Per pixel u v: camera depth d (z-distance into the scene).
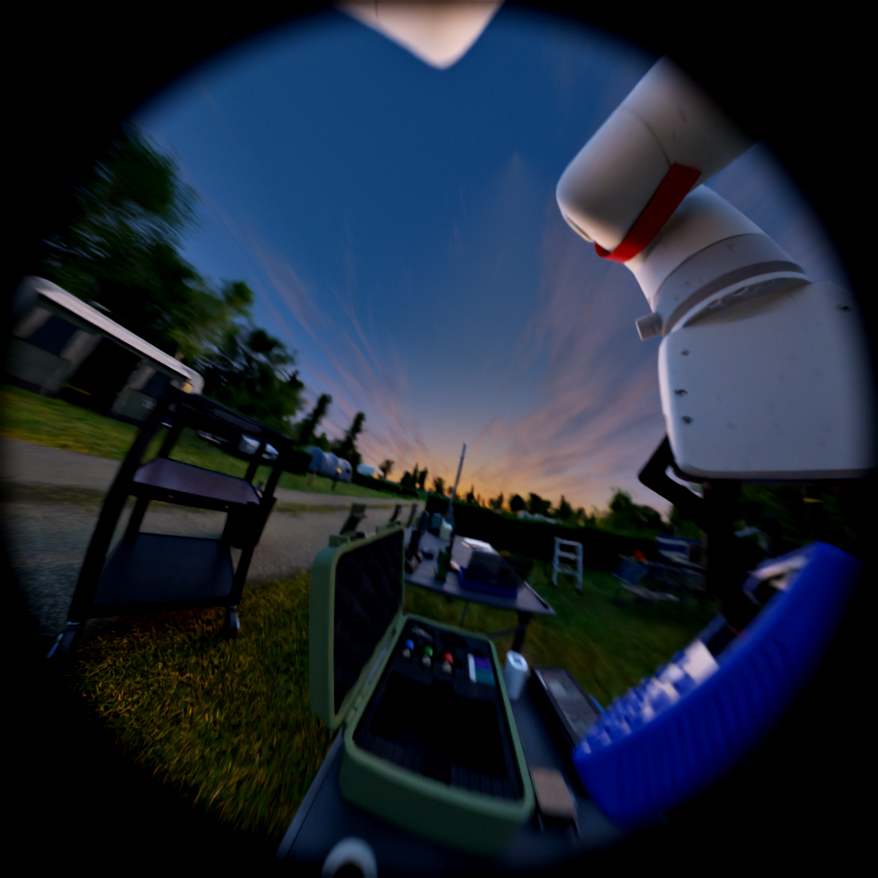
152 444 2.172
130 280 3.296
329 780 0.087
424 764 0.119
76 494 0.540
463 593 0.493
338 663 0.153
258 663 0.473
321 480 9.494
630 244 0.083
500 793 0.075
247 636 0.560
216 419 0.563
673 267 0.069
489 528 4.352
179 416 0.480
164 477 0.500
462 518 4.473
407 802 0.071
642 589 1.678
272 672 0.466
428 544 0.995
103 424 1.740
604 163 0.054
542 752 0.140
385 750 0.105
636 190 0.056
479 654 0.290
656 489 0.084
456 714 0.178
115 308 5.272
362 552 0.250
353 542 0.218
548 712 0.194
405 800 0.072
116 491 0.304
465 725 0.169
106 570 0.312
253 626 0.625
